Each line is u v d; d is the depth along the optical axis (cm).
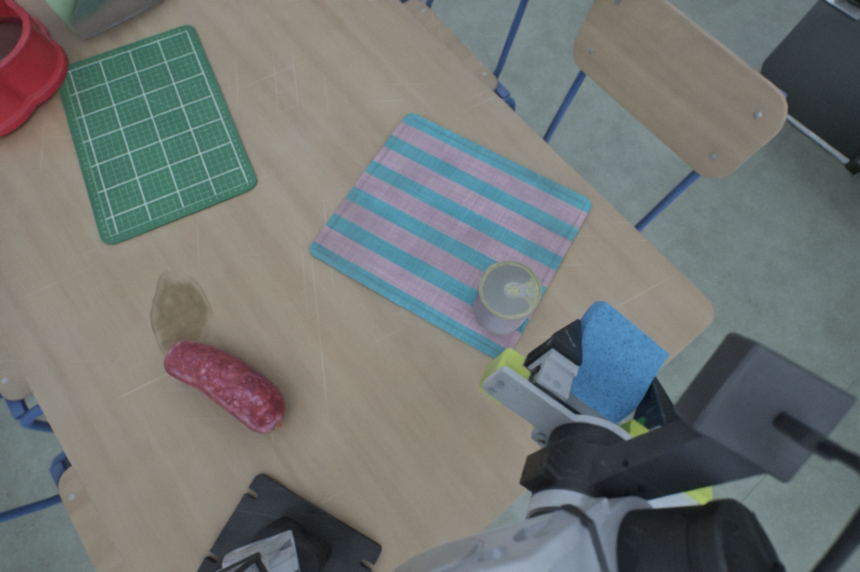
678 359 135.2
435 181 66.9
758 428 16.7
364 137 69.7
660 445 19.9
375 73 73.3
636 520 20.1
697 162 75.9
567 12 175.2
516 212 65.4
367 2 77.7
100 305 61.8
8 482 125.8
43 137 69.9
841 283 142.1
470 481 55.1
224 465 55.7
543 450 26.6
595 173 154.1
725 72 65.8
